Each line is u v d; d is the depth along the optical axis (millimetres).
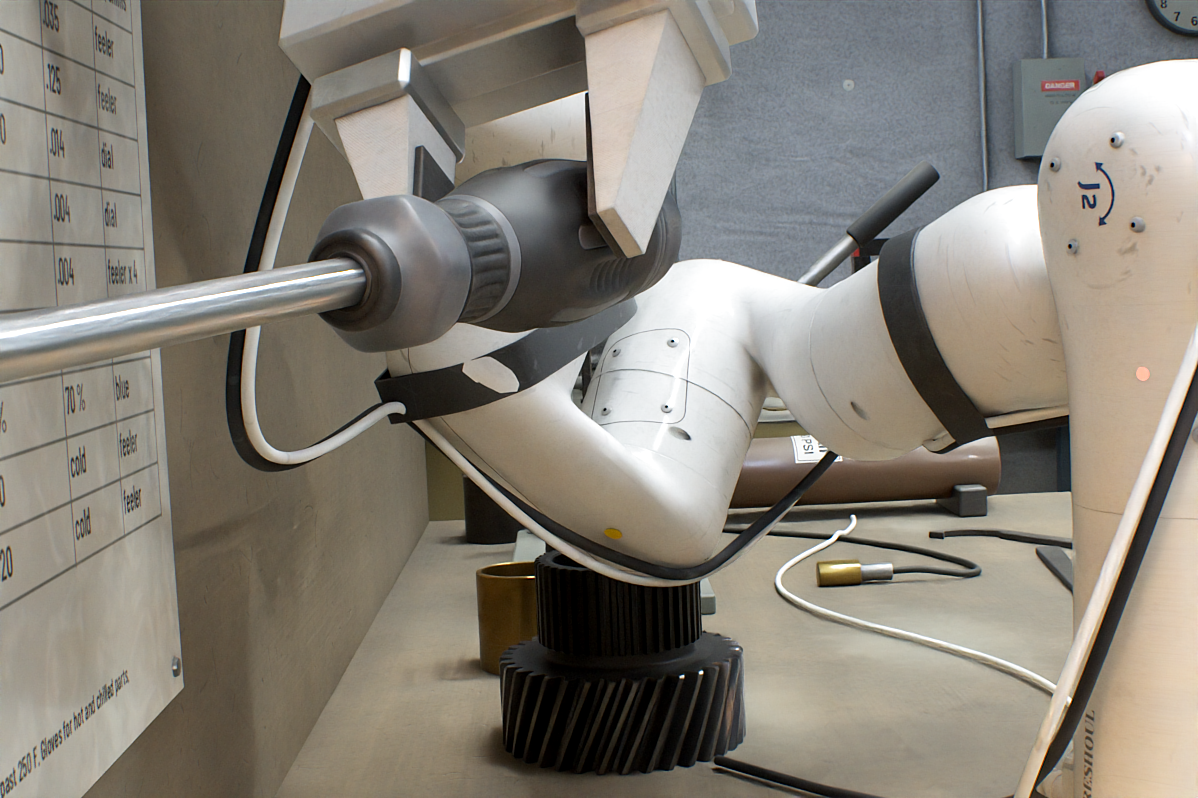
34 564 457
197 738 654
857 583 1283
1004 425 659
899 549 1429
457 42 339
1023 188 647
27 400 458
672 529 729
